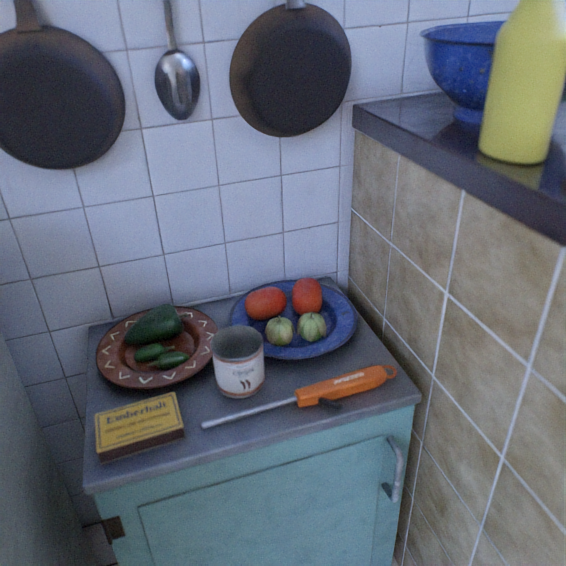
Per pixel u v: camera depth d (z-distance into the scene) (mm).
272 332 767
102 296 850
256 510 709
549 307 482
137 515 647
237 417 654
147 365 744
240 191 829
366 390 698
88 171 744
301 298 825
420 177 661
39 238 771
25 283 800
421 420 788
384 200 771
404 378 713
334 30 698
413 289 734
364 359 753
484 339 591
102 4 647
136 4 658
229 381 684
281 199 857
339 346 753
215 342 711
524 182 485
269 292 828
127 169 758
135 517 647
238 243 875
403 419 708
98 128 668
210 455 624
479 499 666
